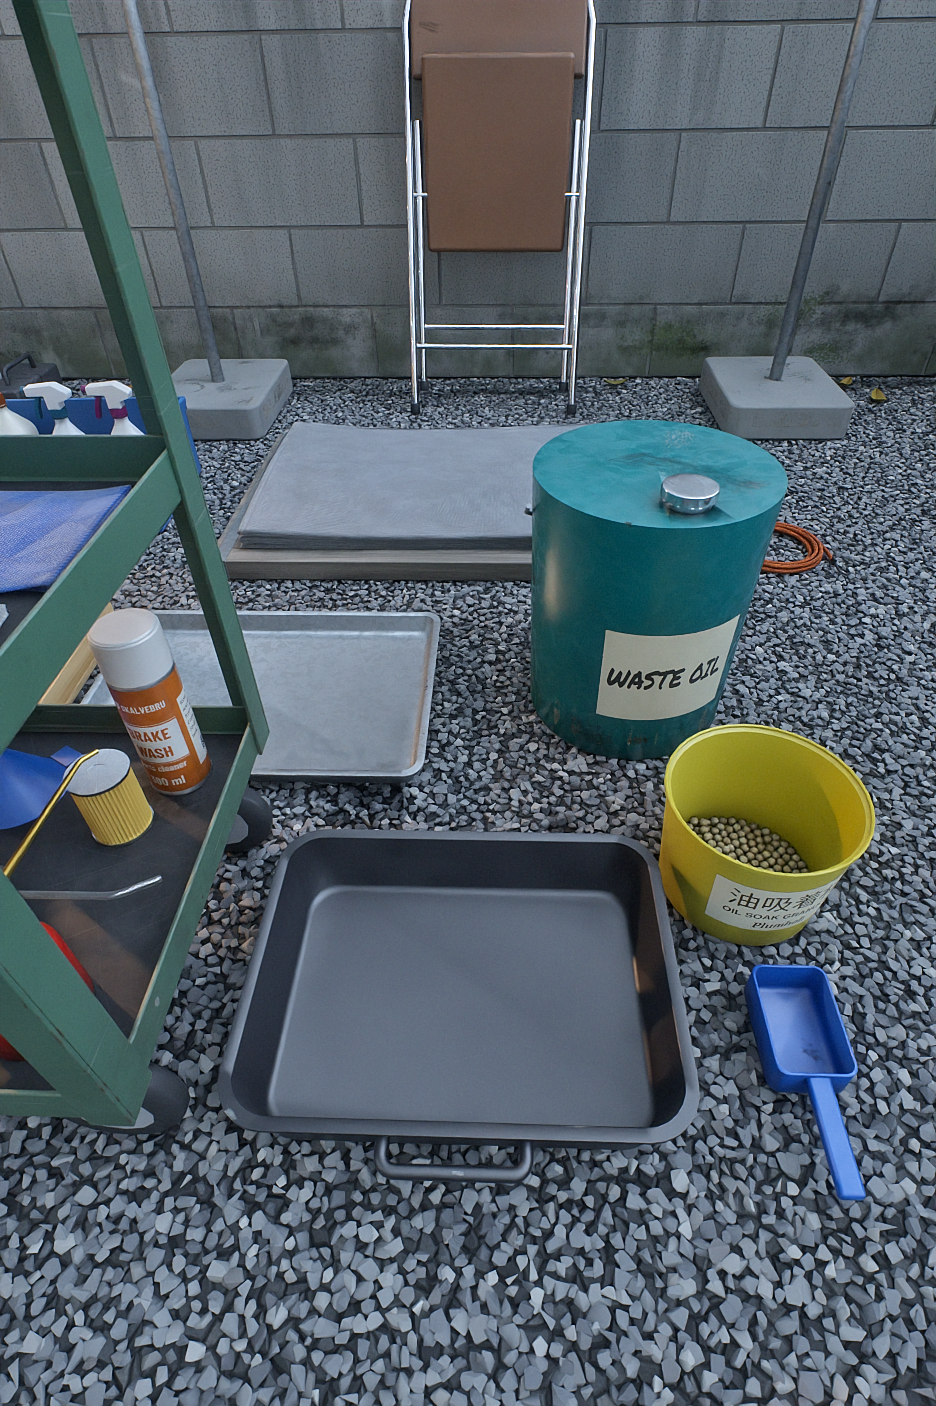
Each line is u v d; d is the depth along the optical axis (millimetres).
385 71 1757
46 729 871
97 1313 597
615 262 2005
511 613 1311
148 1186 661
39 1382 565
